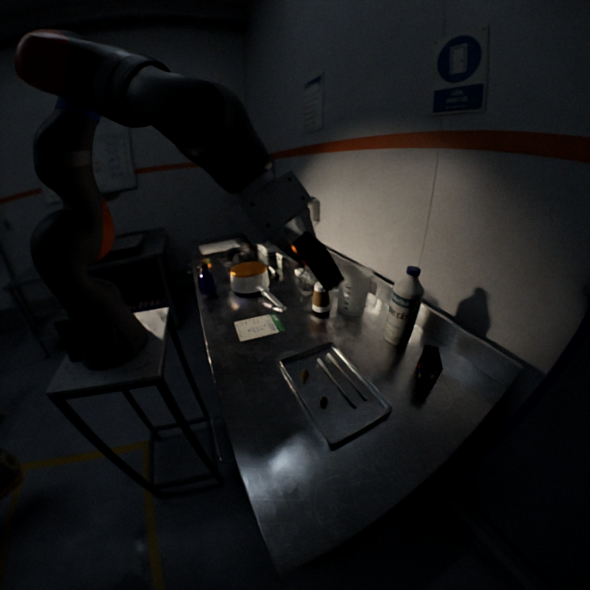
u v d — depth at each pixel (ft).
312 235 1.250
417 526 2.340
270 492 1.027
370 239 3.213
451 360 1.874
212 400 4.652
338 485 1.056
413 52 1.757
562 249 1.162
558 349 1.246
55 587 1.041
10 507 1.682
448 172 1.923
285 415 1.497
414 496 2.768
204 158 1.028
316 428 1.402
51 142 0.996
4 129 3.757
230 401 1.590
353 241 3.576
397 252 2.801
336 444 1.256
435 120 1.863
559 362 1.063
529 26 0.803
